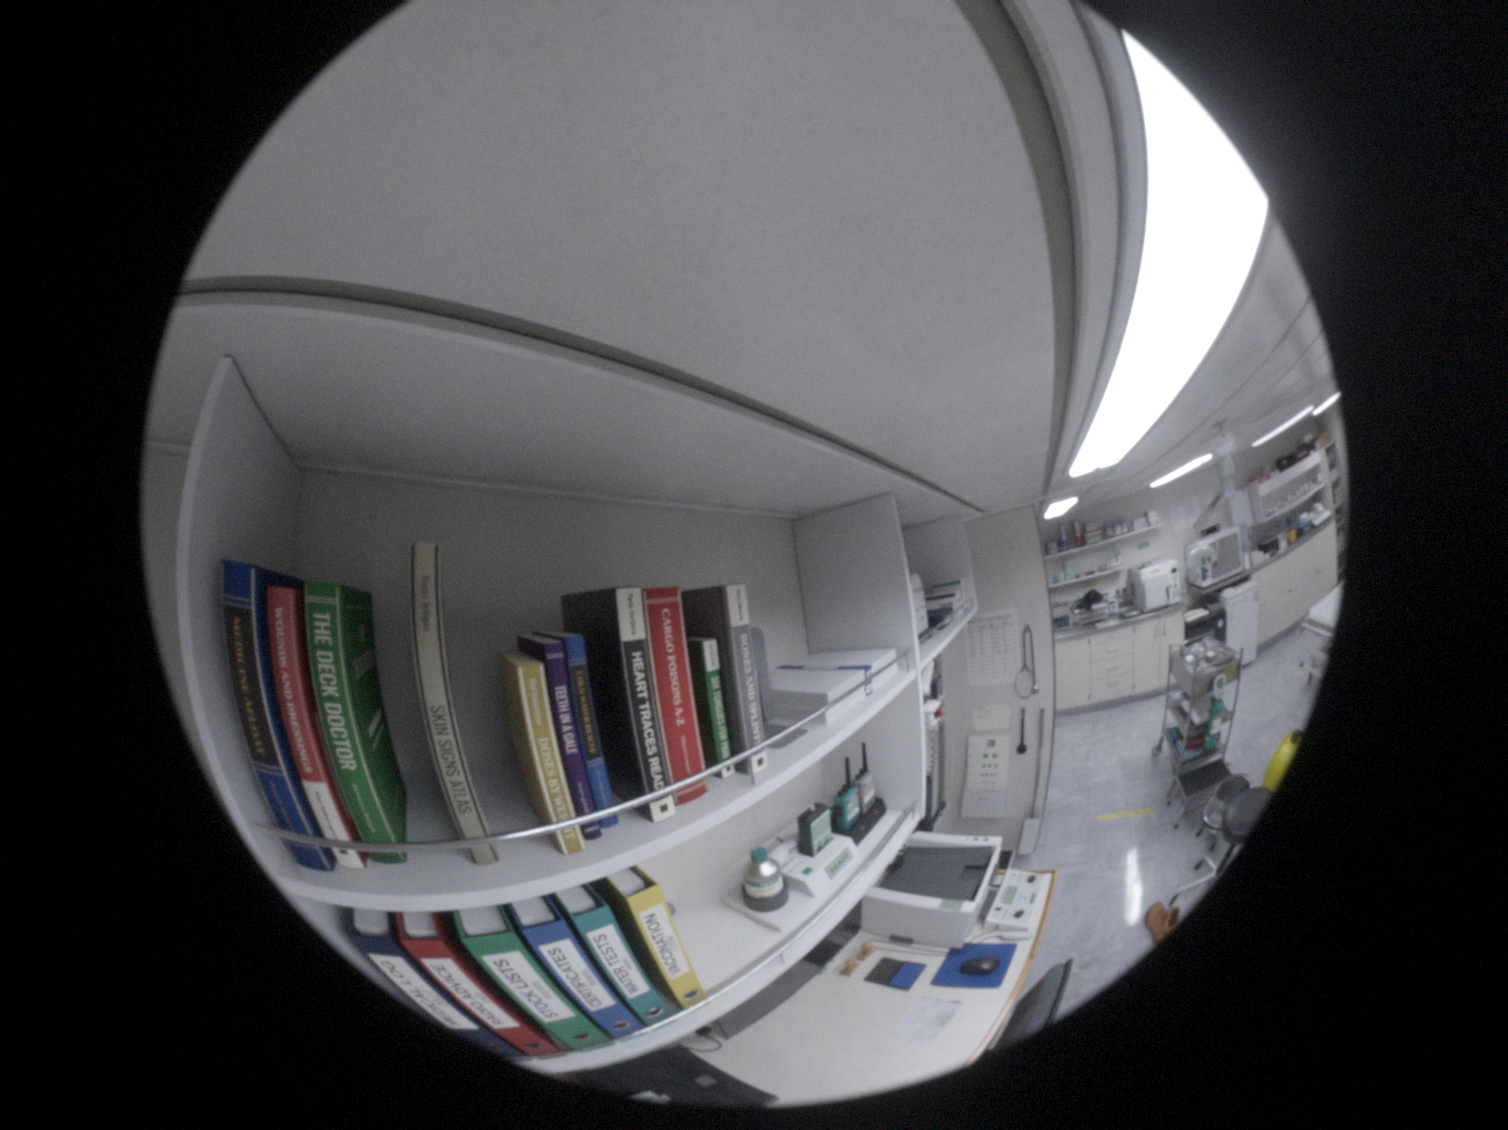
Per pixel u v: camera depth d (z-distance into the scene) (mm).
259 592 86
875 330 242
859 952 460
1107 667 2124
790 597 883
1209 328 122
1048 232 144
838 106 84
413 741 273
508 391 247
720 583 736
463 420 268
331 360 133
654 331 221
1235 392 262
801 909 355
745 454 462
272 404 123
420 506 374
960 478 739
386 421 227
